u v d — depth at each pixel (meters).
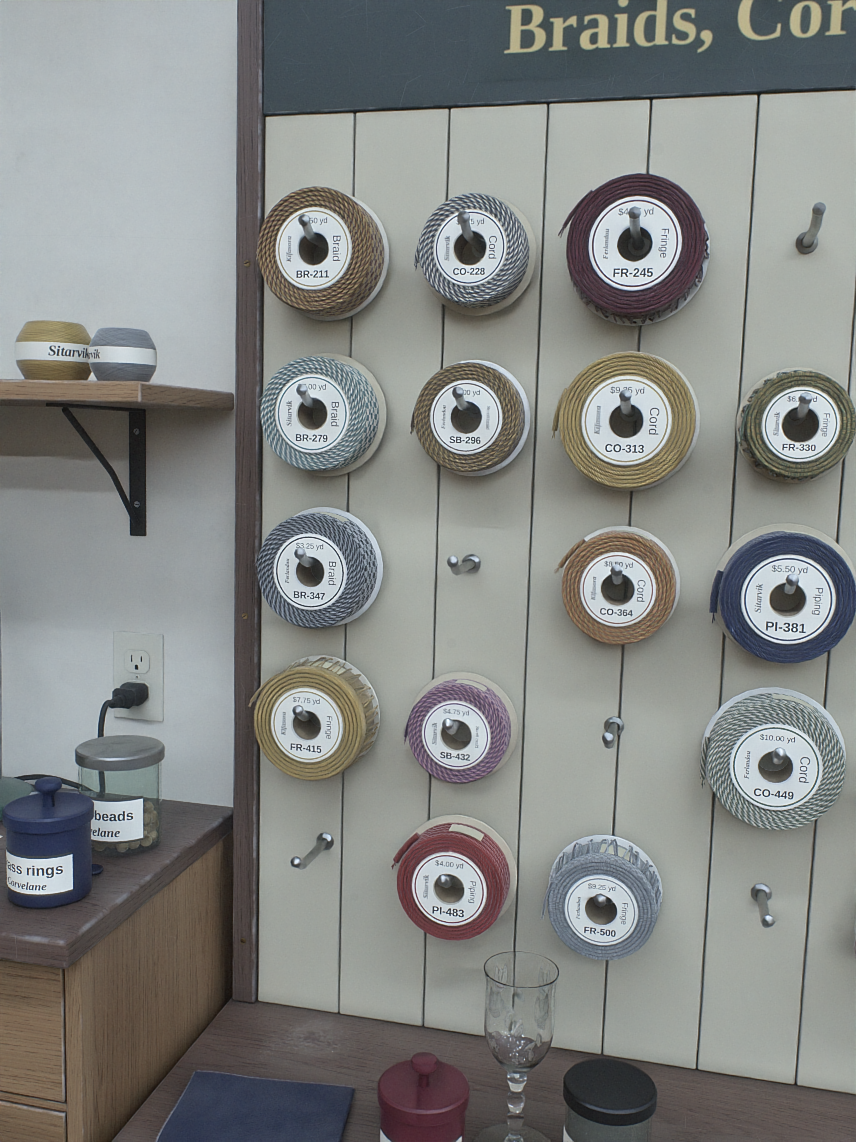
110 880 1.122
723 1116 1.127
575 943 1.153
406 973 1.278
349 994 1.299
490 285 1.100
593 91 1.108
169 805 1.353
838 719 1.128
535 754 1.210
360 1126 1.094
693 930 1.191
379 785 1.258
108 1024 1.076
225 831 1.323
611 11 1.095
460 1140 1.001
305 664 1.209
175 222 1.303
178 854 1.202
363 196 1.181
